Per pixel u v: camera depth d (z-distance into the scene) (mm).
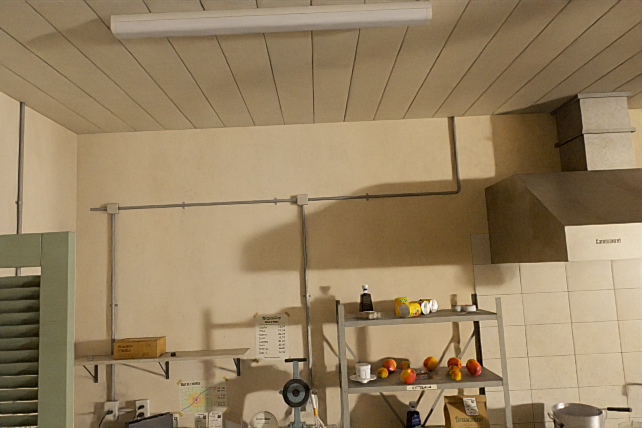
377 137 3070
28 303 1342
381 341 2920
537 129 3076
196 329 2929
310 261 2977
